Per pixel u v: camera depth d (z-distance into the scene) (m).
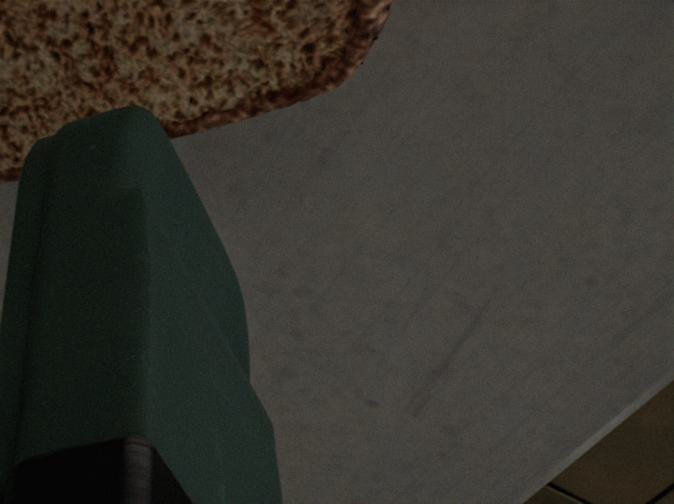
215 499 0.116
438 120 0.230
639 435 1.745
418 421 0.284
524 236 0.244
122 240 0.115
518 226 0.243
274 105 0.218
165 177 0.135
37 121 0.231
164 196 0.133
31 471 0.099
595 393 0.269
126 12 0.210
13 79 0.225
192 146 0.243
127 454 0.098
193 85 0.219
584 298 0.252
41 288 0.114
